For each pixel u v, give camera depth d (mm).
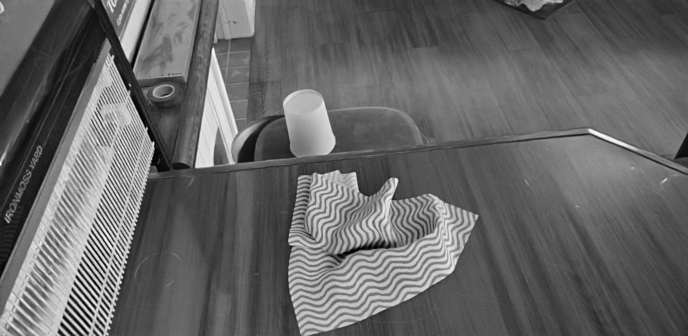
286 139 1303
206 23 1177
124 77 710
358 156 850
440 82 2726
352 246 697
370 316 651
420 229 725
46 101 508
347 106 2632
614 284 666
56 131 519
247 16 3050
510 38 2969
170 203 802
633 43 2862
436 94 2658
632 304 646
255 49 3043
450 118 2522
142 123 771
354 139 1282
